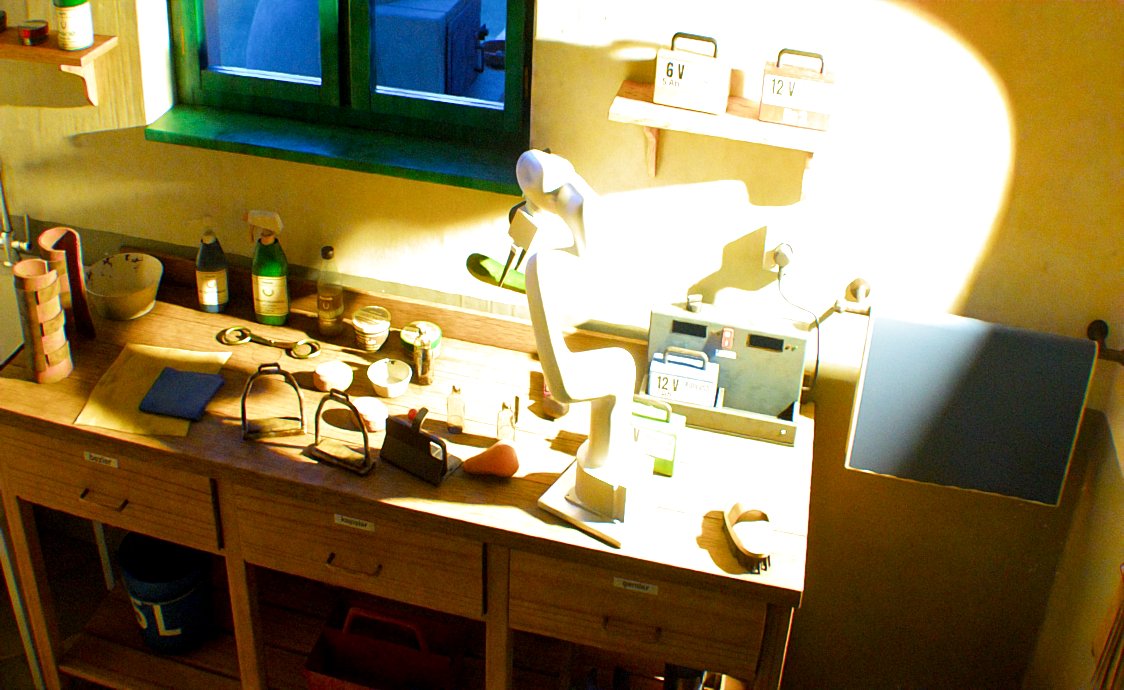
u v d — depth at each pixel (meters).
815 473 2.745
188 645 2.909
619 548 2.216
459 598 2.363
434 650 2.952
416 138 2.774
